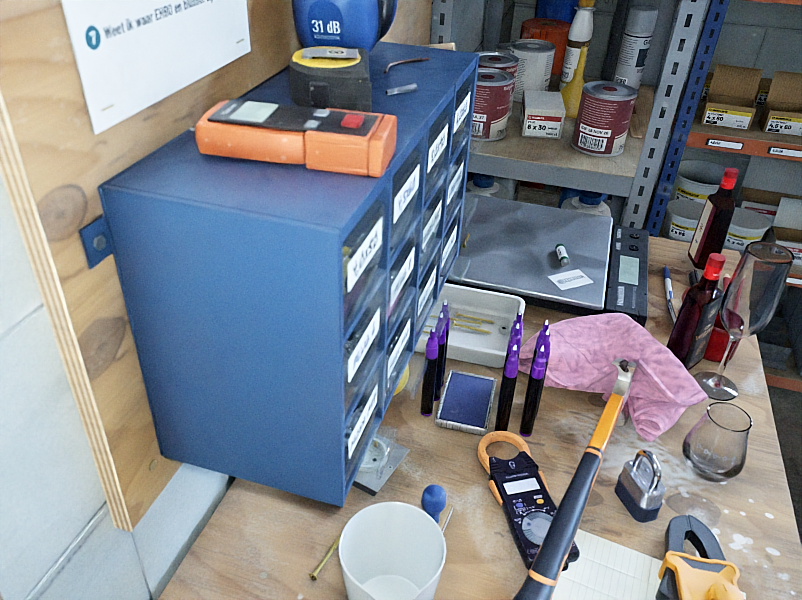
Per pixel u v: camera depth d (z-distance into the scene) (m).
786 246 1.957
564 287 1.048
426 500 0.691
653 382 0.825
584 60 1.509
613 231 1.228
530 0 2.178
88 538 0.550
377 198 0.506
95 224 0.449
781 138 1.796
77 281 0.448
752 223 1.989
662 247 1.247
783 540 0.740
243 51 0.589
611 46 2.031
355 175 0.475
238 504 0.748
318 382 0.484
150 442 0.575
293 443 0.529
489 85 1.338
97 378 0.489
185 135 0.521
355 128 0.473
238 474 0.573
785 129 1.807
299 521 0.733
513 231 1.189
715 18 1.660
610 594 0.678
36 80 0.384
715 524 0.753
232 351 0.493
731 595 0.642
